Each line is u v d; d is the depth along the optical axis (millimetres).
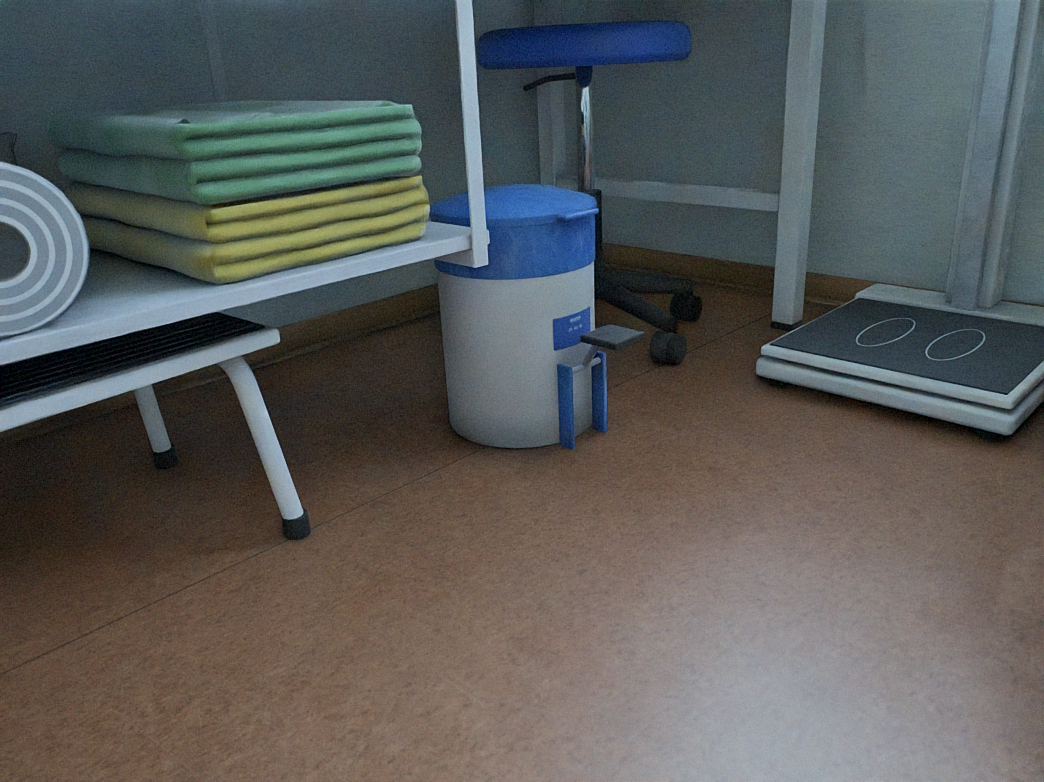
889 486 921
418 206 866
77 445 1124
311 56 1363
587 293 1034
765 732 599
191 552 860
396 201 837
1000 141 1200
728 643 690
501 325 994
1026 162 1305
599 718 619
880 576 767
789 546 820
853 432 1052
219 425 1166
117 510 950
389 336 1512
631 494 930
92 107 1148
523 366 1011
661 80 1717
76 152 859
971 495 895
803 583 763
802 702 625
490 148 1684
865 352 1143
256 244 736
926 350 1138
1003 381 1025
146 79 1190
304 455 1063
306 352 1444
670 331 1303
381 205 824
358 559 833
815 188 1555
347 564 826
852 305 1349
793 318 1423
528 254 960
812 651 677
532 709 631
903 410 1073
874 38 1408
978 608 718
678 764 576
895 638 687
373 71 1452
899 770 563
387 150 810
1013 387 1007
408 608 754
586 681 656
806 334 1225
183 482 1008
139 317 662
